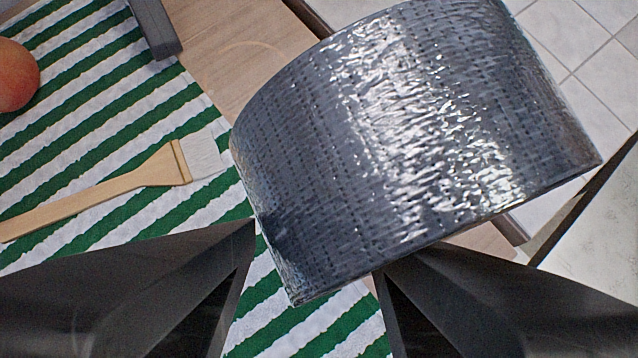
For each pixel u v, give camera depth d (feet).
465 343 0.195
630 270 1.743
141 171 1.420
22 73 1.366
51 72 1.555
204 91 1.576
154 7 1.439
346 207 0.291
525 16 1.775
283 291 1.344
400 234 0.274
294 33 1.680
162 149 1.450
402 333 0.296
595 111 1.641
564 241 1.771
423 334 0.296
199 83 1.586
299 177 0.314
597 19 1.799
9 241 1.332
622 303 0.174
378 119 0.287
